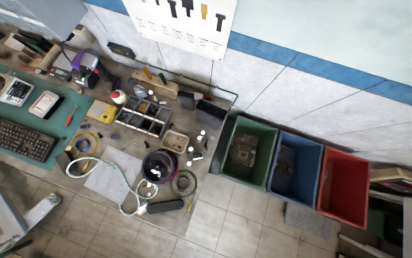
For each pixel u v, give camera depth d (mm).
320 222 1313
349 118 565
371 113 497
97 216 1373
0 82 685
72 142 705
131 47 637
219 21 373
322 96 503
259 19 337
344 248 1352
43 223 1349
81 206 1391
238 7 328
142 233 1346
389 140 610
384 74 354
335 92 465
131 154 700
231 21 361
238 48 436
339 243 1361
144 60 704
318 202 729
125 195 652
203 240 1343
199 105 637
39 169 673
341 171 904
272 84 537
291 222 1308
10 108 742
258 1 303
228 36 405
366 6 253
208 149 714
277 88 548
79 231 1339
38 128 719
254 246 1340
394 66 329
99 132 723
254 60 459
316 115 627
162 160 637
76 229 1342
